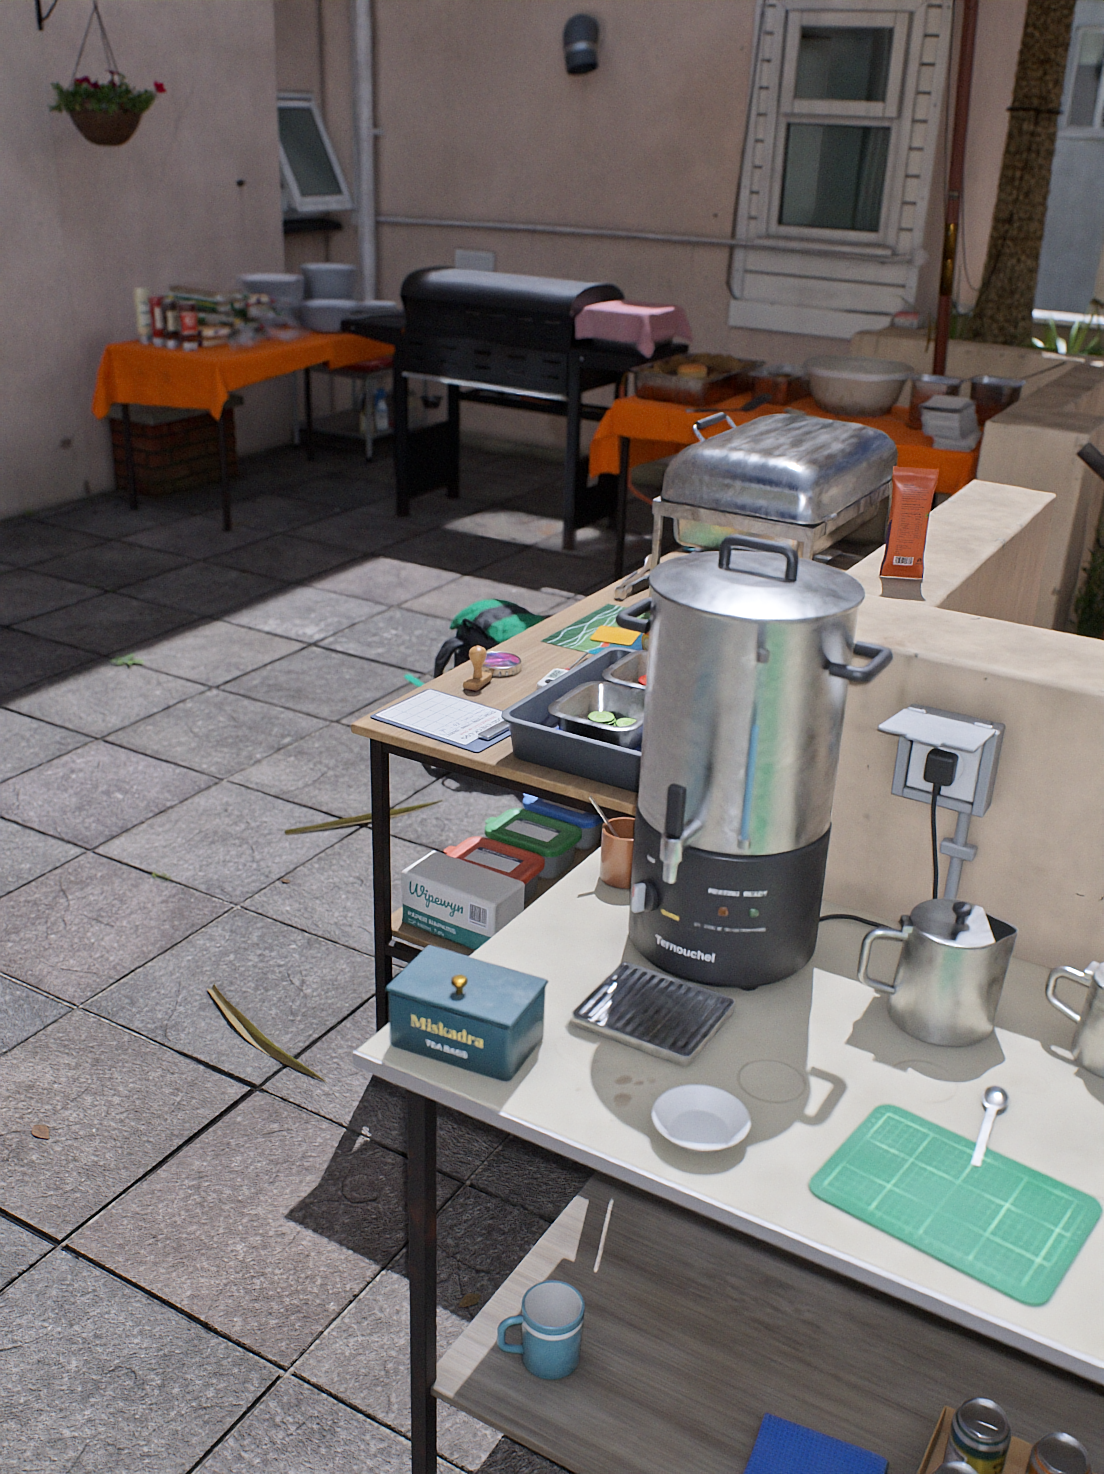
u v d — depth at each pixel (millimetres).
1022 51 5702
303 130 7099
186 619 4924
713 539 2932
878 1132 1450
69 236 5896
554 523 6205
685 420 4809
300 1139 2507
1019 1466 1698
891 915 1865
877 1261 1291
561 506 6469
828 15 5901
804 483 2778
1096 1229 1339
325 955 3046
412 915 2589
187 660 4575
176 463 6374
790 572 1539
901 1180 1386
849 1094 1509
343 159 7356
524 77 6697
